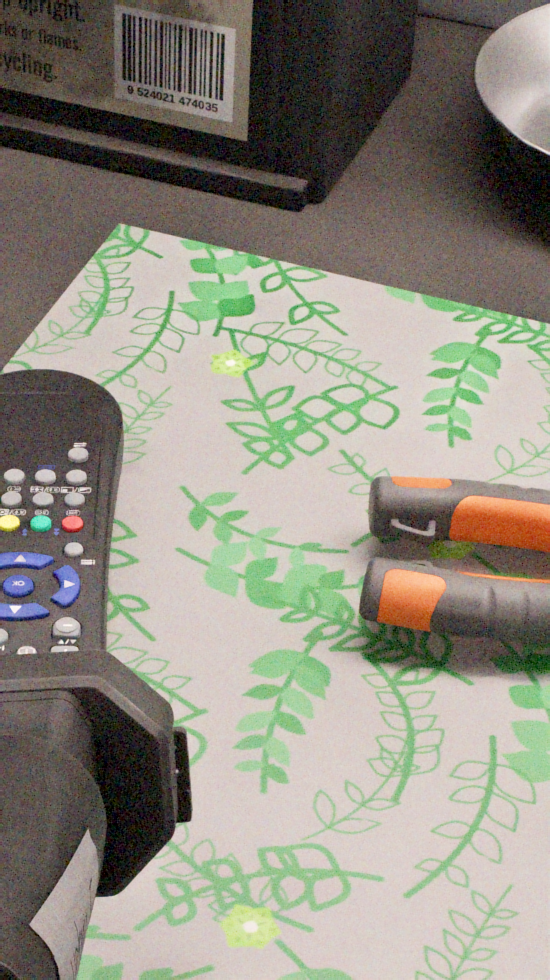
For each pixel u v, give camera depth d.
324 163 0.892
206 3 0.865
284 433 0.799
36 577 0.712
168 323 0.847
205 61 0.882
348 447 0.793
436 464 0.786
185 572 0.747
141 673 0.713
